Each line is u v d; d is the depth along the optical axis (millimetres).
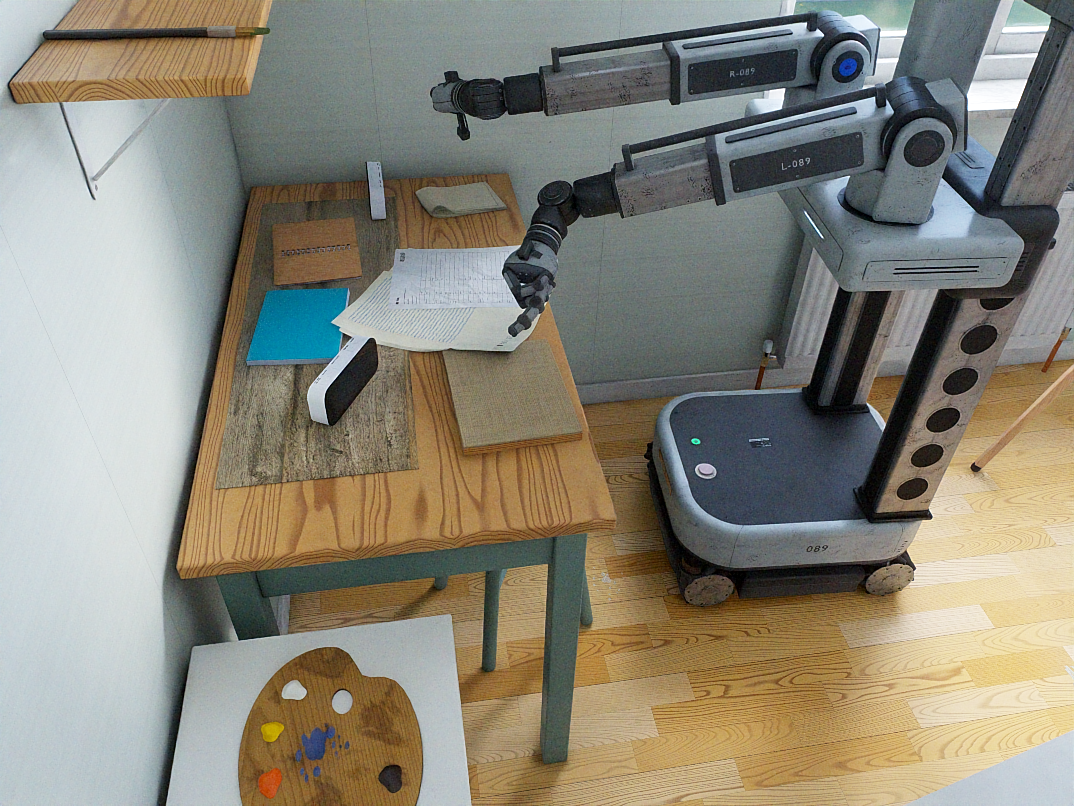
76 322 875
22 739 685
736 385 2529
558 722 1551
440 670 1106
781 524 1791
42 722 722
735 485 1875
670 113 1951
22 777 680
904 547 1863
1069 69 1205
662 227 2145
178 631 1121
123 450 977
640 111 1936
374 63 1770
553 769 1643
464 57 1792
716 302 2329
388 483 1195
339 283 1583
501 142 1928
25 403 745
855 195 1326
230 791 980
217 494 1171
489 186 1898
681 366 2460
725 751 1679
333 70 1765
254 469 1207
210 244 1513
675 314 2332
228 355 1411
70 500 820
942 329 1511
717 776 1640
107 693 866
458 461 1232
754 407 2080
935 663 1843
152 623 1022
